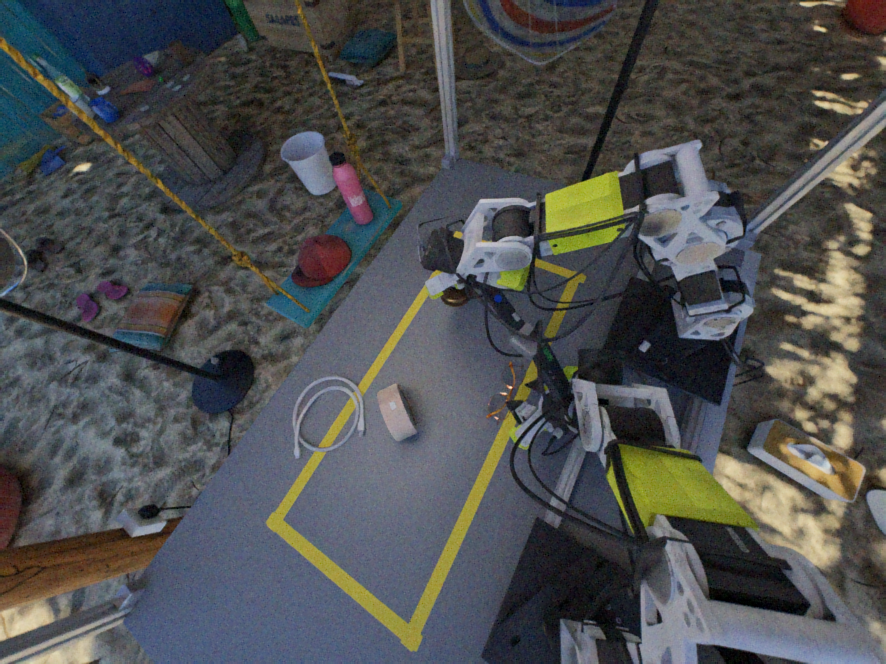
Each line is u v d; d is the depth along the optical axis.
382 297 0.732
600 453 0.314
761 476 1.052
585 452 0.520
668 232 0.306
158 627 0.515
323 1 2.394
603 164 1.751
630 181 0.315
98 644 1.110
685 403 0.548
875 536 0.949
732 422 1.133
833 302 1.260
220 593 0.523
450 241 0.410
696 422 0.517
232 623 0.503
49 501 1.365
